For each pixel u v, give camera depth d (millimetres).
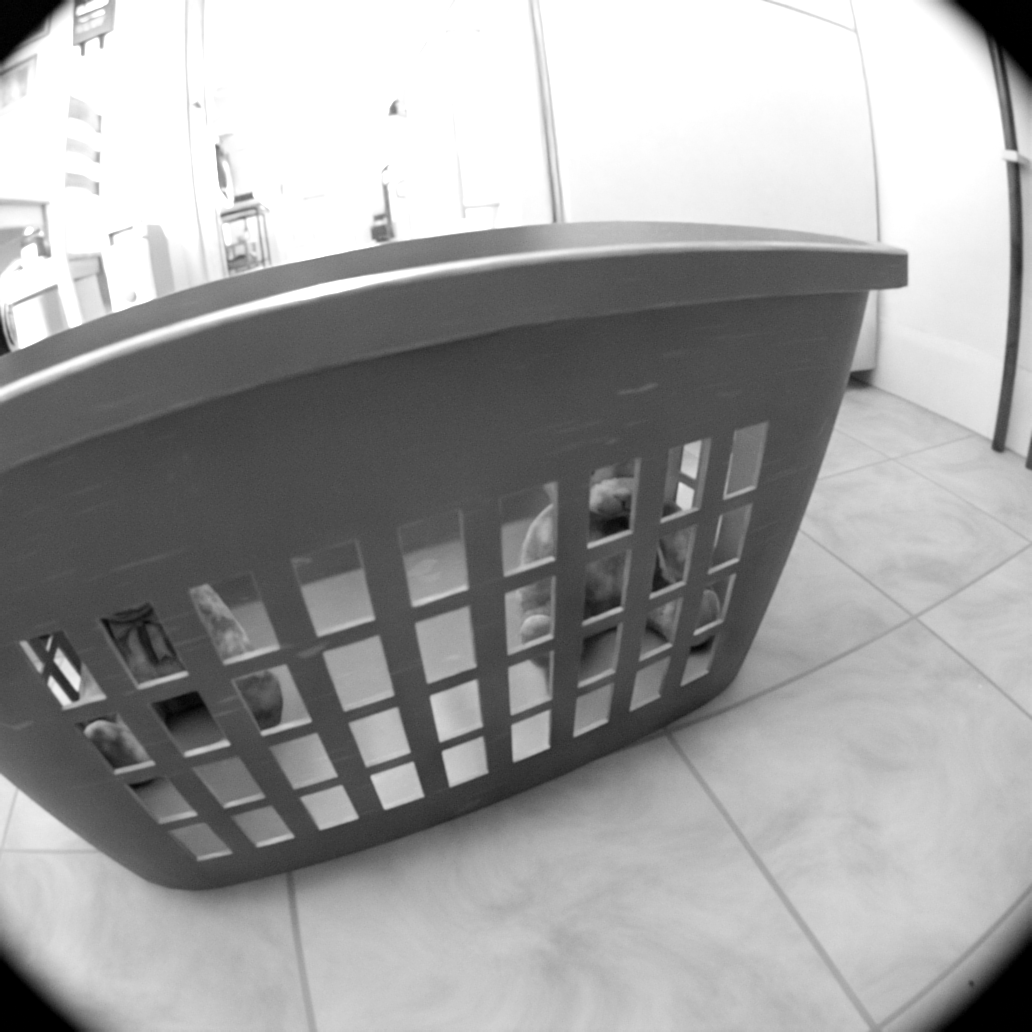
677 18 544
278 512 167
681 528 249
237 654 360
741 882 243
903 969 169
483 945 231
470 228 790
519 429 189
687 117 610
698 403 217
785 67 602
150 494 145
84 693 318
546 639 248
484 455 188
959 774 260
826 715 330
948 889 198
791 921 215
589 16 524
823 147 669
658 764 322
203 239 1820
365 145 5931
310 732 218
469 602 218
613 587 403
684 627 292
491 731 266
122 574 152
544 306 150
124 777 188
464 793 287
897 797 262
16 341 574
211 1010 185
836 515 540
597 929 233
